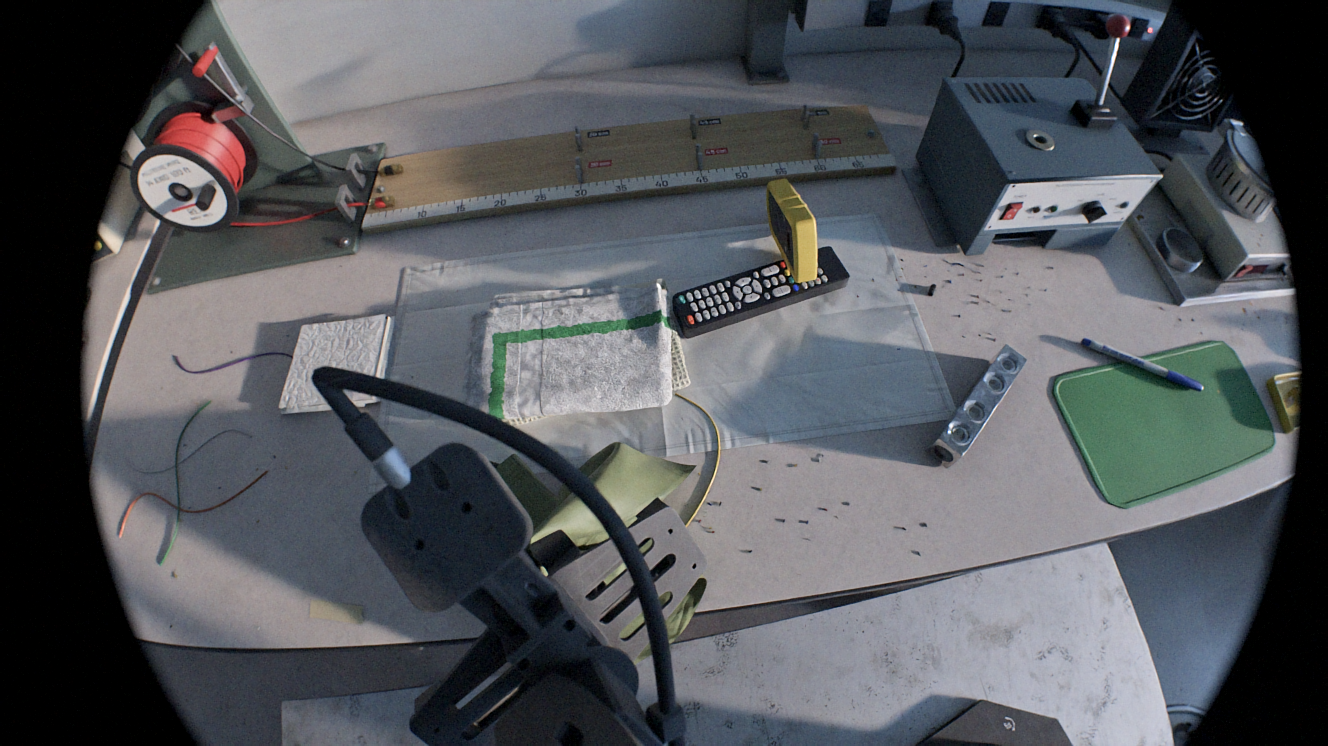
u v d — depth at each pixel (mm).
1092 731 485
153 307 598
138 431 513
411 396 164
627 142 683
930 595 562
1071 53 813
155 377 547
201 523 465
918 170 660
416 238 630
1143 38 690
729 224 627
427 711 211
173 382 543
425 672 1119
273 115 594
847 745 496
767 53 737
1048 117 540
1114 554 1197
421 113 751
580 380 498
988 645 534
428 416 516
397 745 499
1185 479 464
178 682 1074
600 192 639
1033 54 806
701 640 548
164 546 453
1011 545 445
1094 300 566
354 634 421
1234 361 524
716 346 546
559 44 743
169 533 459
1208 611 1110
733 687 526
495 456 495
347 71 718
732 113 725
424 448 500
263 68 681
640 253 607
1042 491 467
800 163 656
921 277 584
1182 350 532
